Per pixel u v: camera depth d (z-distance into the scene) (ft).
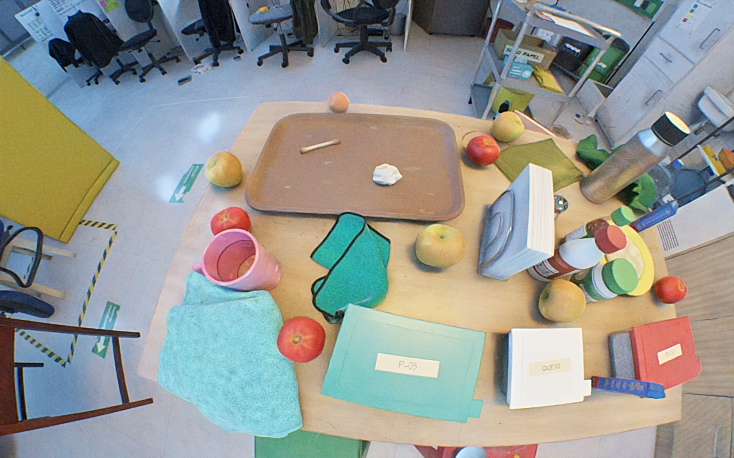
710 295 2.170
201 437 2.659
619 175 1.122
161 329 1.077
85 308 3.337
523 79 3.384
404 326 0.911
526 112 4.681
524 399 0.837
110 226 4.059
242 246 1.108
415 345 0.879
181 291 1.164
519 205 0.988
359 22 4.986
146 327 3.282
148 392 2.861
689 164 3.551
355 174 1.443
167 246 3.873
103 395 2.743
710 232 2.571
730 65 1.828
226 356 0.947
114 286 3.541
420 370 0.841
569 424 0.886
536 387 0.851
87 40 4.671
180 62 7.090
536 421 0.909
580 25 2.555
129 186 4.482
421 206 1.355
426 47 6.832
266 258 1.004
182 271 1.209
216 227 1.119
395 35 7.209
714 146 2.864
